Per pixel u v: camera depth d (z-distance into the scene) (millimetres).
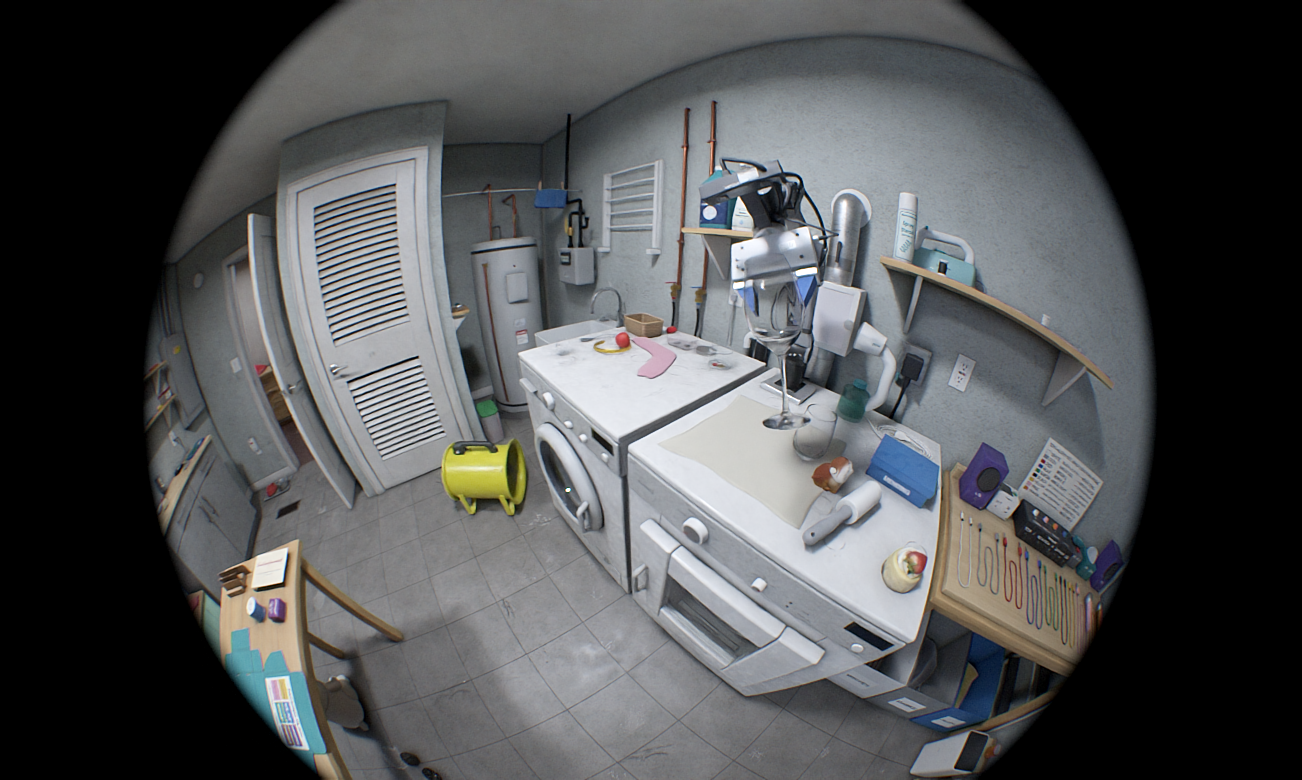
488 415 1930
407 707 400
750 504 492
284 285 600
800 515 461
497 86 806
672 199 1241
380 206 882
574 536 1428
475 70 592
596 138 1431
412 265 1170
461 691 589
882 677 471
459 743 358
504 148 1719
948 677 328
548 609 1046
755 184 308
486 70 625
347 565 885
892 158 499
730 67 677
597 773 391
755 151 845
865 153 559
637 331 1255
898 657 574
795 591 379
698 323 1355
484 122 1207
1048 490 271
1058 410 262
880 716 410
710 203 364
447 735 370
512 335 2058
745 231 822
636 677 801
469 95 804
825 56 404
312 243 655
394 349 1275
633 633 984
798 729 504
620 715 643
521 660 802
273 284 585
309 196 505
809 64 470
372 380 1226
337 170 558
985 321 469
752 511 478
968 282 425
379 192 833
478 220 1926
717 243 1065
